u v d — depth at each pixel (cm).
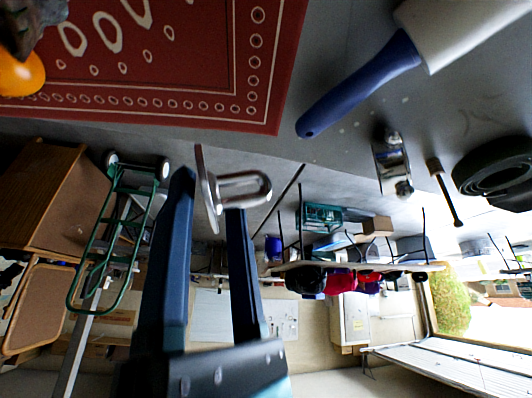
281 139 24.7
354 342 383.9
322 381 334.6
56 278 119.5
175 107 20.2
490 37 12.0
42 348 272.2
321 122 17.3
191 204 11.3
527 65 13.2
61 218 116.4
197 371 5.8
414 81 16.0
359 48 14.1
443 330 525.7
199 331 368.7
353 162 28.1
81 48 14.1
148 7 11.9
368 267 153.9
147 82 17.3
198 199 214.5
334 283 172.1
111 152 130.0
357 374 360.7
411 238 319.9
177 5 11.8
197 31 13.4
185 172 12.1
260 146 26.1
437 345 378.5
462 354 318.7
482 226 264.3
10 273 107.3
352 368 392.4
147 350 5.9
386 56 11.9
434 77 15.4
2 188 100.8
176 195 10.9
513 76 14.2
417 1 9.1
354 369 386.5
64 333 296.8
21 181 105.7
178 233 9.3
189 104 19.9
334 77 16.6
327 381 334.2
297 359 385.6
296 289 146.3
